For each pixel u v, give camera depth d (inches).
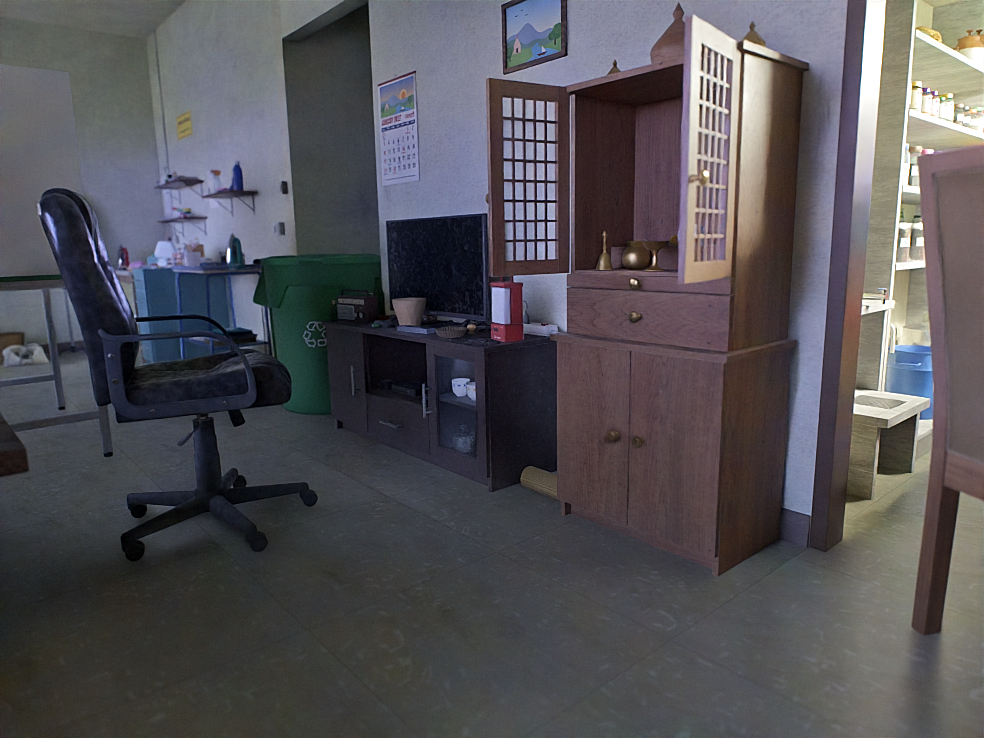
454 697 53.23
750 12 74.47
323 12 145.74
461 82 113.77
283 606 67.34
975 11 130.31
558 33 95.59
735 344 68.24
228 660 58.59
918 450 106.90
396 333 108.81
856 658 56.90
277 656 59.05
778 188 69.93
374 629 62.97
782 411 76.19
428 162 123.95
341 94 174.57
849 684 53.60
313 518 89.17
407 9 122.55
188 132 223.91
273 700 53.27
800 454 77.06
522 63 101.40
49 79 104.62
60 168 107.12
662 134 84.01
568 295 83.19
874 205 102.06
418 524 86.58
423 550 79.15
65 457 117.91
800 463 77.20
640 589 69.19
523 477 97.24
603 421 79.76
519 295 96.17
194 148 221.57
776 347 72.03
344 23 172.56
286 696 53.72
